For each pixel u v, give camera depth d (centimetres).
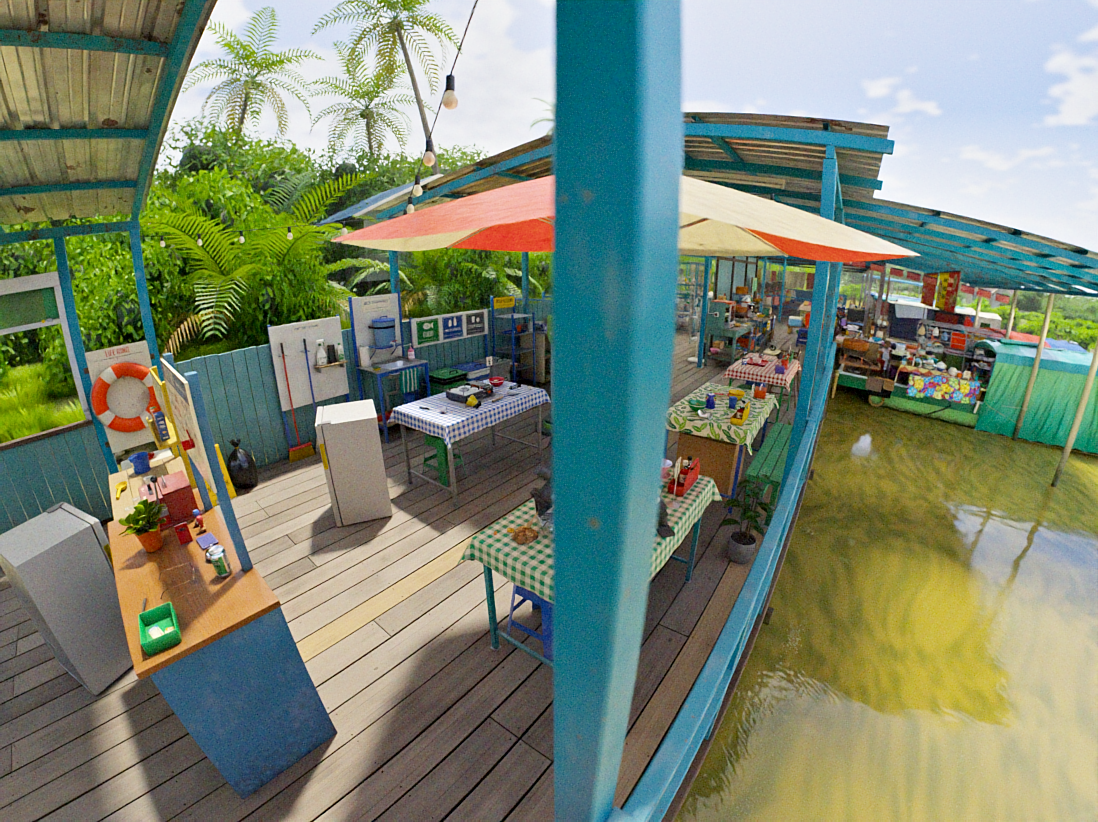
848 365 805.3
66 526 148.1
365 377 490.2
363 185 2036.5
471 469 416.0
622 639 43.1
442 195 449.7
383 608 237.8
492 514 341.3
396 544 298.8
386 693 182.8
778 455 341.0
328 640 210.1
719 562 281.3
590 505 37.9
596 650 42.8
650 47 25.1
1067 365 515.2
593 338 33.2
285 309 774.7
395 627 224.3
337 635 214.3
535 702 183.6
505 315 645.0
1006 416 593.4
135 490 200.1
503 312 661.2
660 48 26.2
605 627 41.0
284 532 302.6
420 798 136.4
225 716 116.8
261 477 384.4
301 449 427.7
